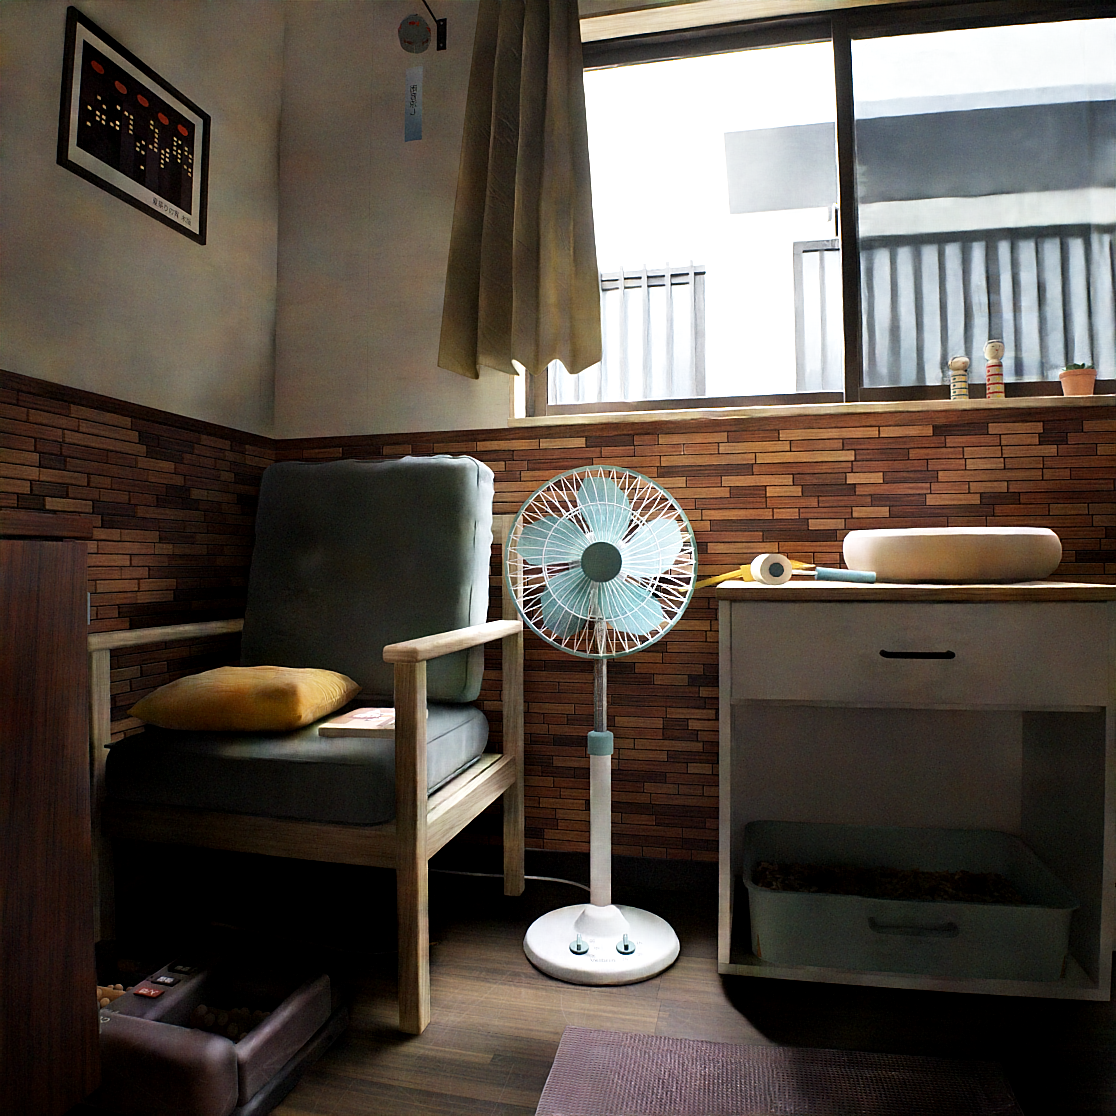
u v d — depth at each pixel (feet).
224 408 5.777
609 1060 3.575
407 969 3.817
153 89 4.981
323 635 5.284
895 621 3.979
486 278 5.302
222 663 5.701
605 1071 3.492
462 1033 3.824
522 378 6.115
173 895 5.110
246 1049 3.031
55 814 2.662
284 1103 3.268
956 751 5.132
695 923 5.038
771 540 5.473
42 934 2.584
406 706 3.836
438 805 4.384
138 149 4.871
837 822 5.297
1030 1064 3.448
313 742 4.150
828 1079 3.396
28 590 2.579
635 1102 3.274
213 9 5.555
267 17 6.215
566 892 5.551
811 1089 3.333
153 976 3.525
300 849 3.994
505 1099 3.323
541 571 5.844
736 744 5.459
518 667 5.506
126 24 4.739
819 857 5.182
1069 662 3.787
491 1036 3.799
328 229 6.317
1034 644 3.826
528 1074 3.499
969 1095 3.236
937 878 4.864
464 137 5.452
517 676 5.501
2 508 3.962
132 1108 2.850
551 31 5.388
